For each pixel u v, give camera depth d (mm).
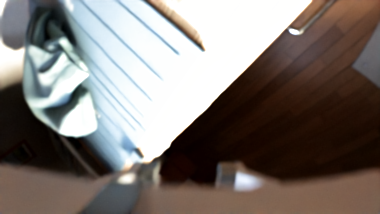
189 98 244
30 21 325
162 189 64
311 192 57
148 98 283
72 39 326
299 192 58
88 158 1633
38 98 372
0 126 654
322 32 753
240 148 1454
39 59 294
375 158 829
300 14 774
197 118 1558
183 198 59
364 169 904
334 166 1038
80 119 400
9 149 807
